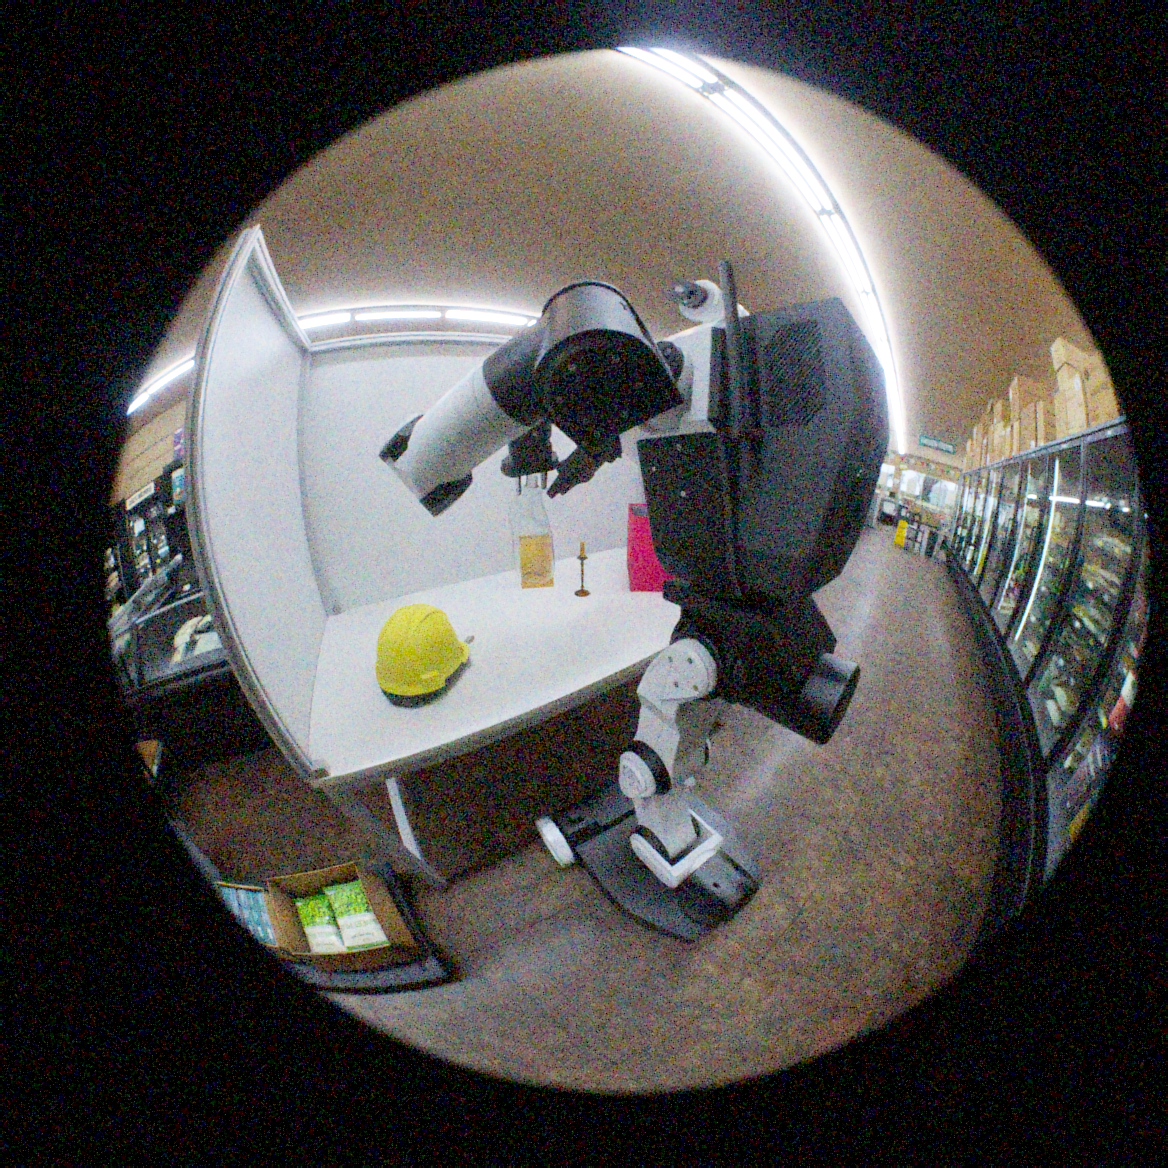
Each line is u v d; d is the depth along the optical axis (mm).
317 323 1647
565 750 1319
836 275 1586
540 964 418
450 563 1130
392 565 974
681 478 331
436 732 516
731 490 291
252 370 218
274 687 318
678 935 484
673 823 676
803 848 808
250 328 147
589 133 482
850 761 1173
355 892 318
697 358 260
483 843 825
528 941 495
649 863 642
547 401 209
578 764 1252
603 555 1551
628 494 1608
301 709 406
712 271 2130
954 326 1302
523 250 1783
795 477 248
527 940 498
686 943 519
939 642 2094
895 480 11813
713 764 1267
